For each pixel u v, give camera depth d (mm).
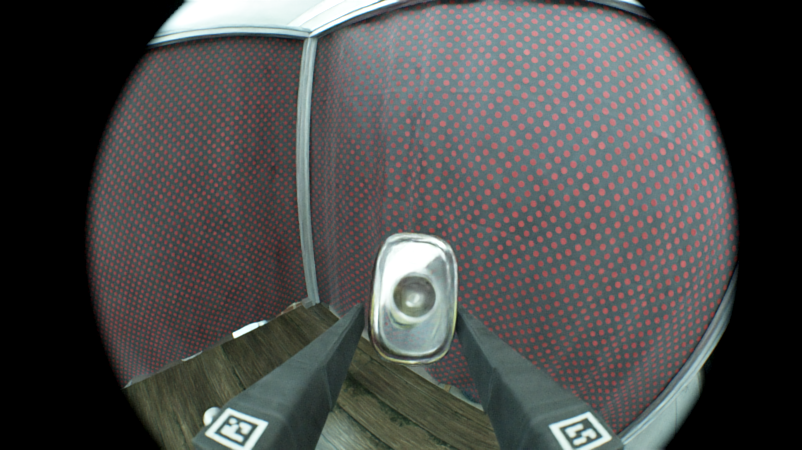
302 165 676
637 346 289
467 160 425
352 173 603
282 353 652
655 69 168
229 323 656
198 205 498
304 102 603
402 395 584
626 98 222
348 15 423
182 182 440
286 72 559
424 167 474
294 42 525
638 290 282
